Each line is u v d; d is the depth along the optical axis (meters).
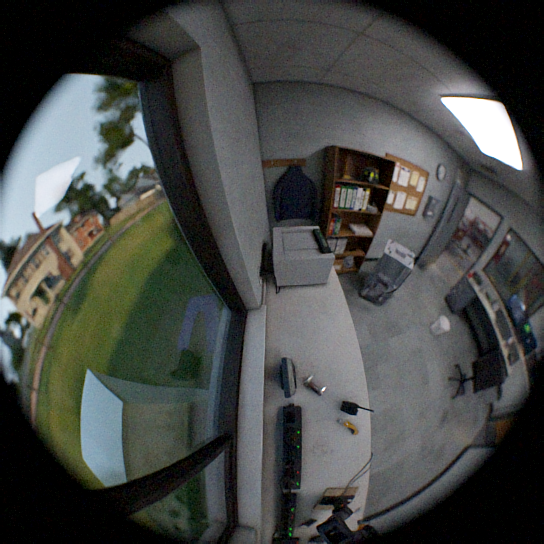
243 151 0.473
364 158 1.059
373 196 1.396
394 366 1.028
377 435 0.491
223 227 0.396
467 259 1.860
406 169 0.972
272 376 0.598
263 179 1.380
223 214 0.363
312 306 0.875
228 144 0.297
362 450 0.197
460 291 0.944
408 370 0.913
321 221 1.741
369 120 0.678
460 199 0.716
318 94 0.579
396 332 1.324
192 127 0.173
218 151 0.243
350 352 0.628
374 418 0.668
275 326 0.805
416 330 1.233
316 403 0.467
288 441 0.281
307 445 0.300
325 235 1.647
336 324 0.764
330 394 0.488
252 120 0.652
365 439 0.244
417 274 1.926
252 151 0.692
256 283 0.729
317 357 0.644
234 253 0.474
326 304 0.872
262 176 1.280
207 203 0.334
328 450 0.255
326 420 0.389
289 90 0.579
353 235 1.603
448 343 0.834
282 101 0.691
